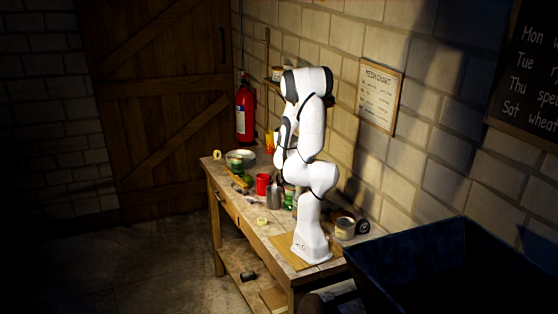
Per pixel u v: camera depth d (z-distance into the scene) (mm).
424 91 1671
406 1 1636
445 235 1448
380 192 2107
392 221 2074
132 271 3241
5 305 2857
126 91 3160
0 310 2816
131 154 3441
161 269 3283
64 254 3357
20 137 3017
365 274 1177
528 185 1365
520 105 1299
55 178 3284
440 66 1569
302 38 2408
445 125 1624
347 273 2019
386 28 1779
